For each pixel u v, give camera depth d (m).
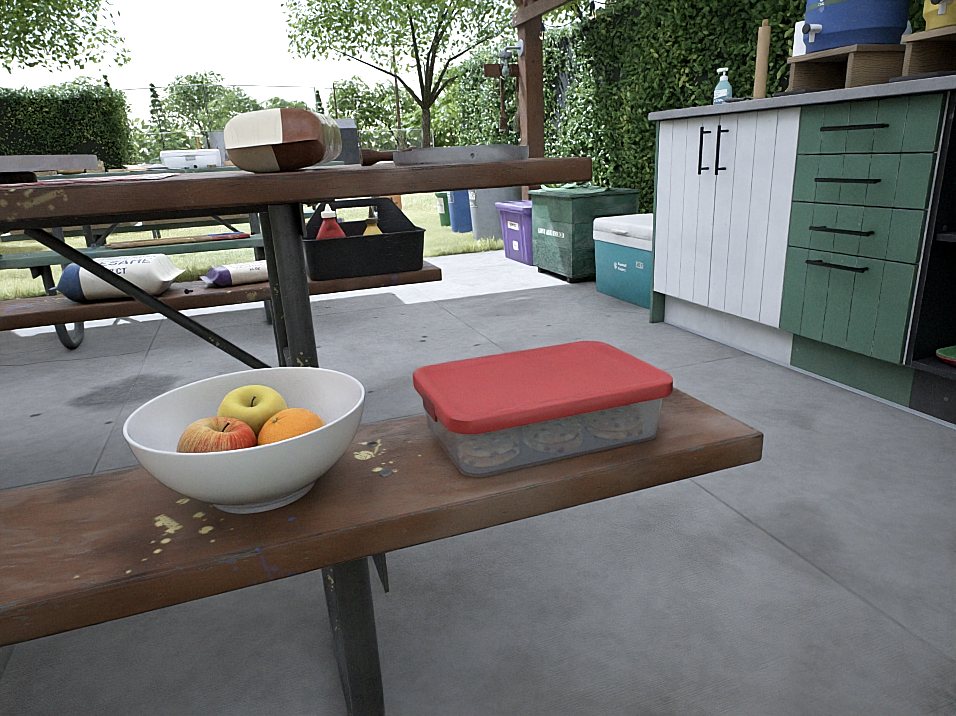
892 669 0.977
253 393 0.697
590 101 4.764
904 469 1.549
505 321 3.061
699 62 3.649
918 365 1.767
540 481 0.664
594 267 3.803
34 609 0.521
